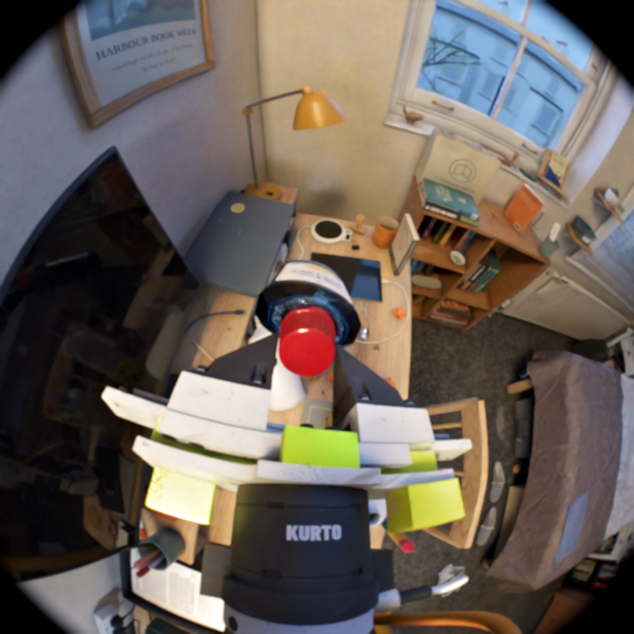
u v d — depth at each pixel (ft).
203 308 1.794
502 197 2.679
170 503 0.233
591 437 1.981
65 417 0.516
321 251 2.593
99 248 0.640
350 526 0.202
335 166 3.114
